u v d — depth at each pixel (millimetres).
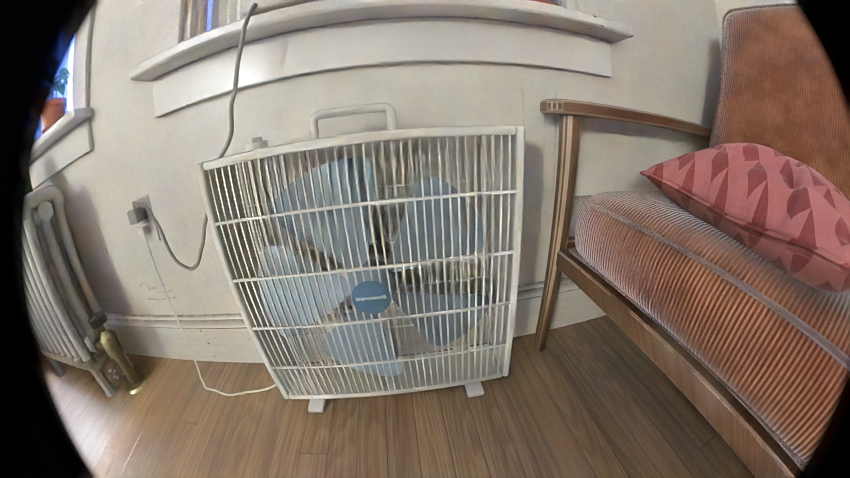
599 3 426
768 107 300
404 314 585
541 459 392
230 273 387
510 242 468
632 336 339
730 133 409
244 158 330
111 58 268
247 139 443
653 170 343
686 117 577
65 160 289
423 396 549
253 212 360
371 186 439
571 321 730
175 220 460
